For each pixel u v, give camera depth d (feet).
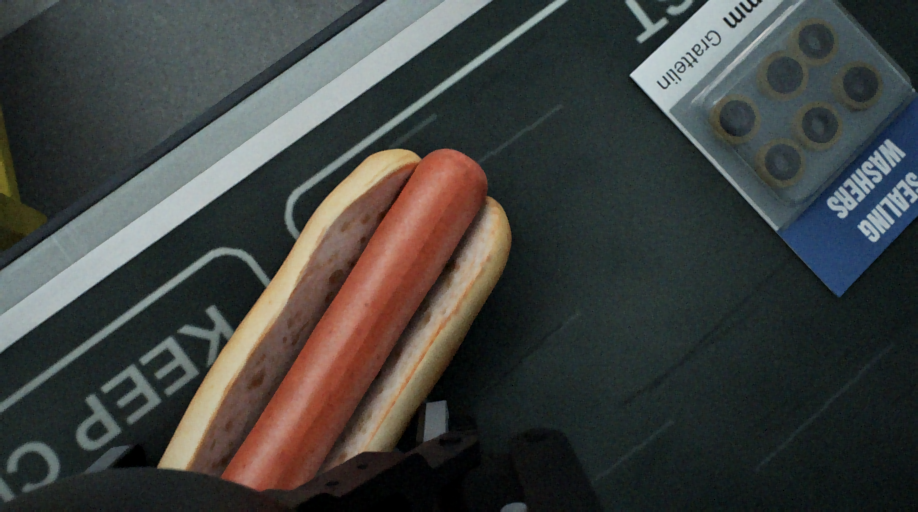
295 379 0.799
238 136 0.921
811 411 0.959
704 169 0.971
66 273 0.887
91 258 0.891
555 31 0.967
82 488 0.423
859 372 0.969
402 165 0.823
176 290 0.898
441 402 0.840
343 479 0.608
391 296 0.799
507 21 0.962
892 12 1.013
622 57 0.973
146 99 3.838
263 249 0.912
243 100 0.931
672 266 0.957
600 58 0.970
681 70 0.975
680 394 0.945
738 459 0.946
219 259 0.906
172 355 0.892
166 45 3.869
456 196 0.803
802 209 0.973
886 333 0.977
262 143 0.920
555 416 0.929
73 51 3.823
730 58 0.980
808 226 0.974
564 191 0.952
